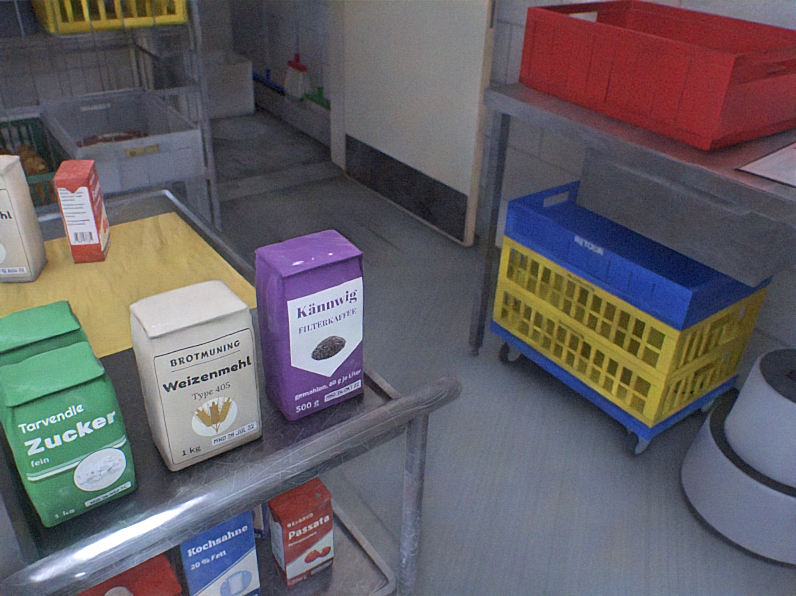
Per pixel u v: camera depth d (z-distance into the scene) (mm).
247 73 4299
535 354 2045
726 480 1631
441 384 654
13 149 2551
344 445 590
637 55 1519
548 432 1977
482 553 1616
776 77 1444
